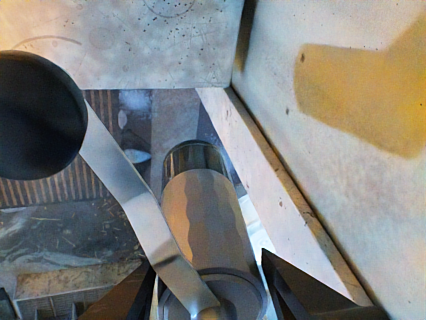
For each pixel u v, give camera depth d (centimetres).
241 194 195.6
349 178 28.5
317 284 14.3
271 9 38.9
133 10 37.5
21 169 9.5
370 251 26.8
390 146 24.2
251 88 45.5
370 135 25.9
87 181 161.4
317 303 13.0
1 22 35.0
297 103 35.2
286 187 35.7
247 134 43.4
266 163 38.9
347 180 28.8
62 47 37.9
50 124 9.0
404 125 22.9
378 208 25.7
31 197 158.8
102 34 38.2
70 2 35.5
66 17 36.2
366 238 27.1
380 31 24.3
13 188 153.4
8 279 188.1
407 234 23.4
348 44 27.5
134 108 145.7
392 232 24.6
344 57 28.0
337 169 29.9
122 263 201.4
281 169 37.9
